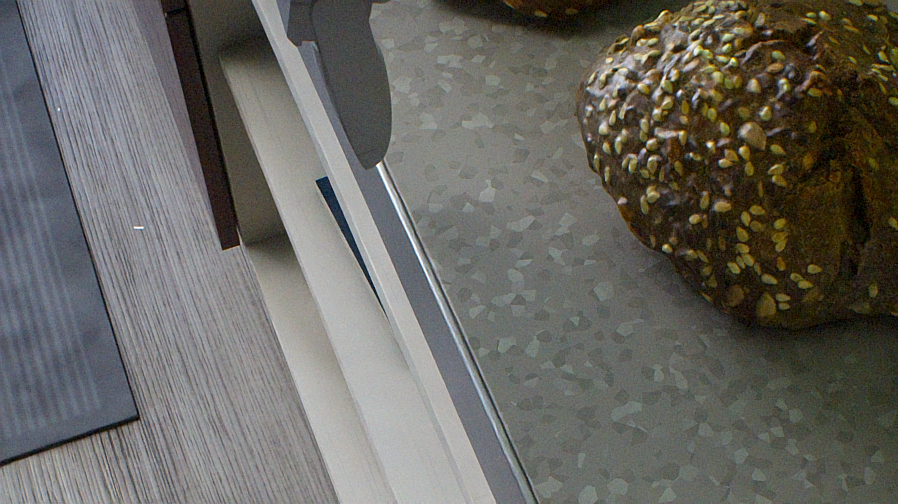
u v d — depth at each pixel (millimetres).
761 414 412
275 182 1163
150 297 1574
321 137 839
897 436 406
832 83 414
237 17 1212
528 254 444
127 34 1755
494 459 431
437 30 488
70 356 1543
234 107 1294
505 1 480
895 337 420
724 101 413
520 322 433
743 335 425
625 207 431
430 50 484
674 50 428
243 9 1207
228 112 1296
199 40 1220
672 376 420
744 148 407
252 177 1371
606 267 439
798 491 401
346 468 1324
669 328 428
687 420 414
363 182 496
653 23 442
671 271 436
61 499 1474
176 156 1659
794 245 404
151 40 1490
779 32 423
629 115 428
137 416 1504
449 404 753
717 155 410
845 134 407
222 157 1363
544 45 481
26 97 1716
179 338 1547
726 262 411
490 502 726
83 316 1565
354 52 408
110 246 1610
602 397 419
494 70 478
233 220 1428
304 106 851
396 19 492
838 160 404
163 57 1385
